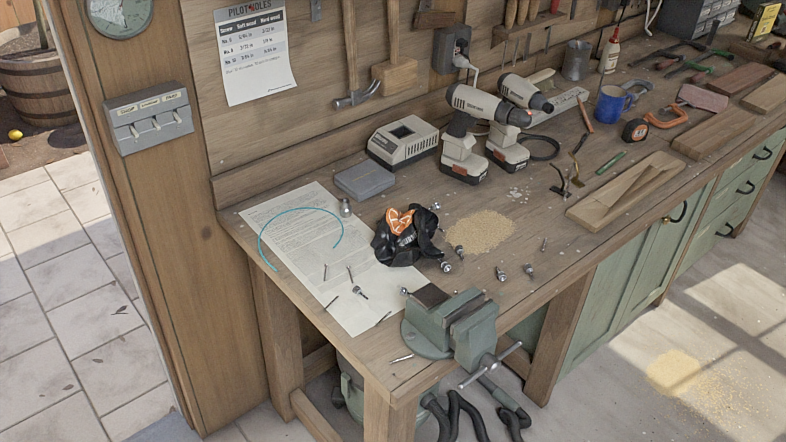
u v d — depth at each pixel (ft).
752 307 8.300
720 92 6.787
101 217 9.260
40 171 10.117
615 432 6.751
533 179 5.366
